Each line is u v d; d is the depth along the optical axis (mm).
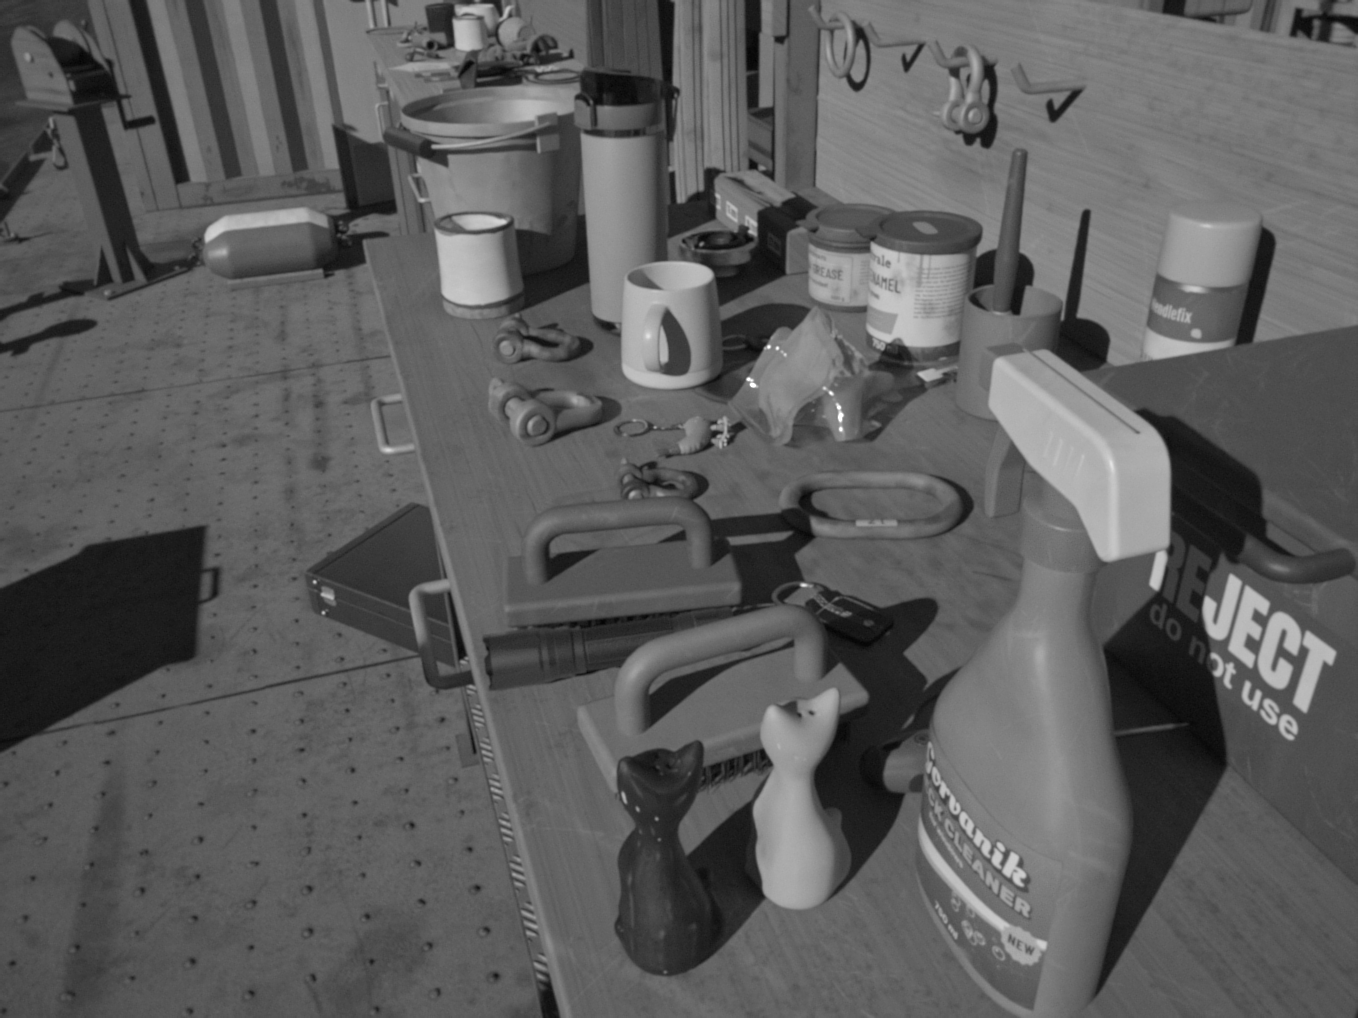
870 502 863
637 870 492
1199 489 589
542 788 612
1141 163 981
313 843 1729
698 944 501
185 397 3168
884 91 1394
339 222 4210
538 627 708
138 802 1815
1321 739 539
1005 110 1159
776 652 643
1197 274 810
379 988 1506
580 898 547
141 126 3908
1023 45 1111
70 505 2657
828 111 1555
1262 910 530
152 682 2079
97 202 3842
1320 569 482
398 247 1450
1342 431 581
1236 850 561
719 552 735
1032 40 1096
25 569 2419
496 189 1268
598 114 1048
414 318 1229
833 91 1529
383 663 2105
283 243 3935
